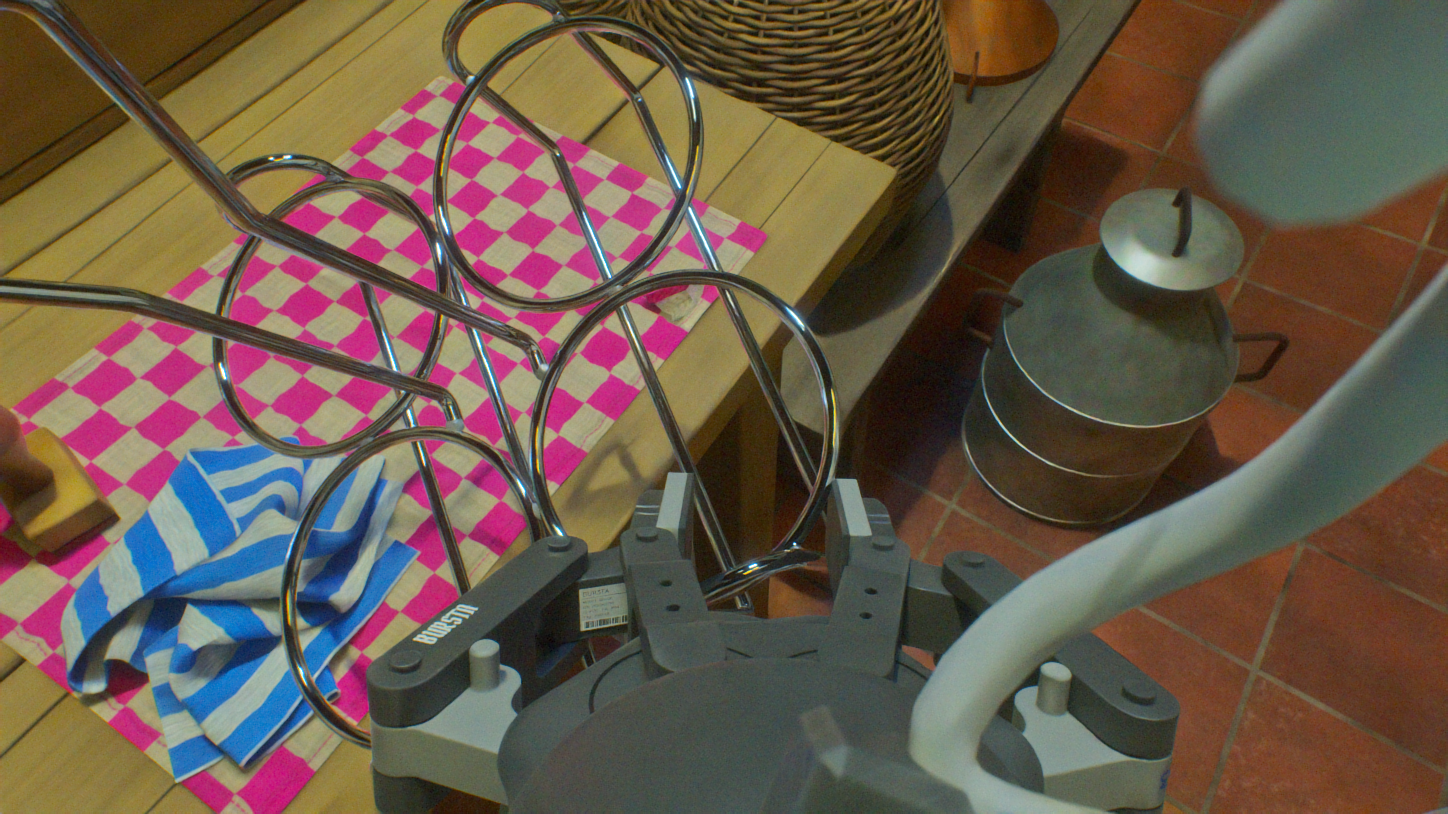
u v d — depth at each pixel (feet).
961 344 4.774
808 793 0.207
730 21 2.466
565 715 0.489
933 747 0.215
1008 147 3.643
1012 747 0.478
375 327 1.224
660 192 1.812
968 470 4.390
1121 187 5.328
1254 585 4.086
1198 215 3.298
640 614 0.547
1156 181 5.346
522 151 1.874
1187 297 3.268
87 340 1.640
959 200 3.502
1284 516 0.177
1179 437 3.667
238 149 1.882
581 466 1.499
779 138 1.891
